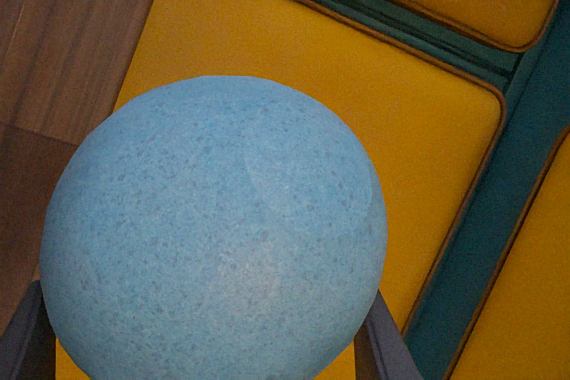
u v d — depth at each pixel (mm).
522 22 764
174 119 127
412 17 768
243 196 119
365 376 154
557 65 806
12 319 150
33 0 331
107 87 353
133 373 131
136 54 643
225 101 128
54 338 164
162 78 651
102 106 355
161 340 124
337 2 736
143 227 121
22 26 332
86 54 345
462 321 829
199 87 133
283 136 124
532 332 670
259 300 121
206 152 122
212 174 120
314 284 124
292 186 121
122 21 346
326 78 702
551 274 668
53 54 340
